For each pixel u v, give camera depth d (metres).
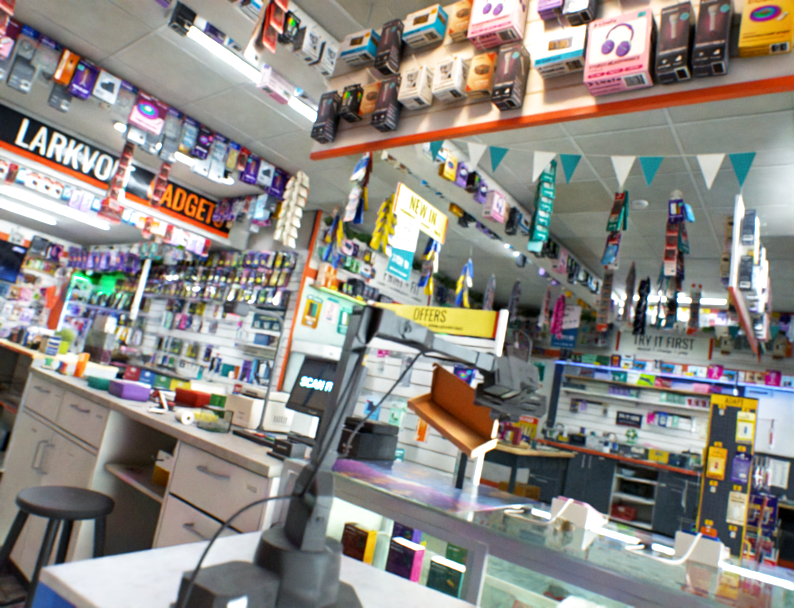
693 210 3.921
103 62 3.440
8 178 4.370
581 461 7.157
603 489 6.894
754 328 4.055
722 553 1.045
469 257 6.440
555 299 7.717
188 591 0.605
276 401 2.138
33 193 5.525
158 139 3.927
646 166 2.453
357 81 2.347
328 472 0.782
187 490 1.603
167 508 1.641
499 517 4.901
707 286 5.662
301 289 5.590
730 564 1.168
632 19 1.508
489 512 3.381
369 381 3.862
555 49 1.655
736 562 1.165
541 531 5.664
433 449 3.406
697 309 5.033
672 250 3.316
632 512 6.697
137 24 2.953
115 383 2.176
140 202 5.318
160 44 3.118
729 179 3.360
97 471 1.984
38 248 7.929
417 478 1.488
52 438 2.281
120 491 2.056
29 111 4.509
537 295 7.714
